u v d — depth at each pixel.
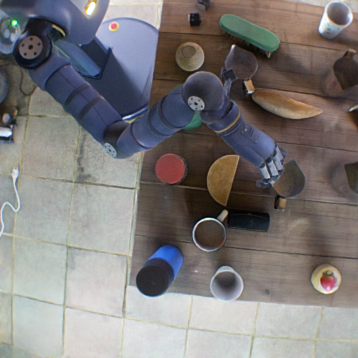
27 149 1.831
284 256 0.892
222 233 0.909
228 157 0.890
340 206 0.881
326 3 1.683
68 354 1.769
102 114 0.793
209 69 0.930
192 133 0.935
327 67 0.896
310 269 0.884
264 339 1.662
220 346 1.685
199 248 0.837
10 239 1.825
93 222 1.775
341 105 0.889
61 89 0.774
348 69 0.843
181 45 0.874
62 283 1.783
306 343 1.637
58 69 0.777
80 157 1.794
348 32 0.892
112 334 1.746
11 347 1.809
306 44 0.904
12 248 1.822
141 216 0.936
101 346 1.750
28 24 0.752
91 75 1.503
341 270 0.874
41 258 1.801
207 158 0.923
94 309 1.759
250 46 0.920
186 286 0.917
